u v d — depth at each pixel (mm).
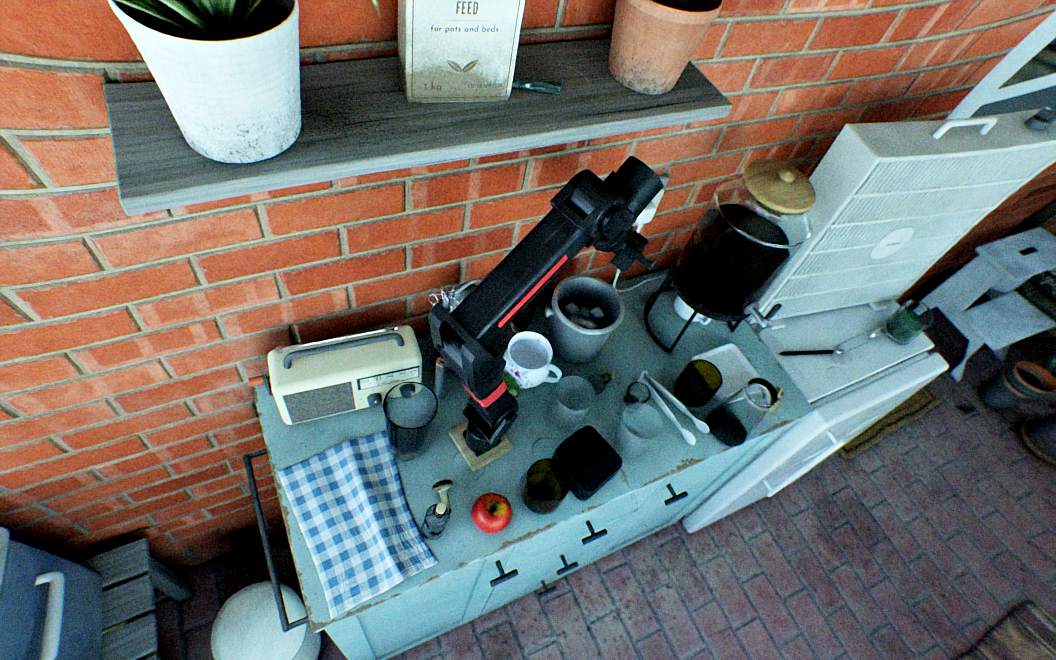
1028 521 2233
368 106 640
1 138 607
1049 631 1996
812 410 1274
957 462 2334
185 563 1609
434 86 647
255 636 1286
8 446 957
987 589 2044
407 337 1041
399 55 659
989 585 2052
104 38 566
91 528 1254
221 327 951
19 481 1033
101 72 586
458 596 1286
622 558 1884
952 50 1236
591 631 1744
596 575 1839
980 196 1233
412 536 976
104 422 1004
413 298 1105
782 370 1325
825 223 1137
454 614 1469
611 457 1067
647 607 1809
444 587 1138
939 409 2480
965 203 1239
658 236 1321
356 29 661
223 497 1402
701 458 1158
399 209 911
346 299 1025
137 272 789
